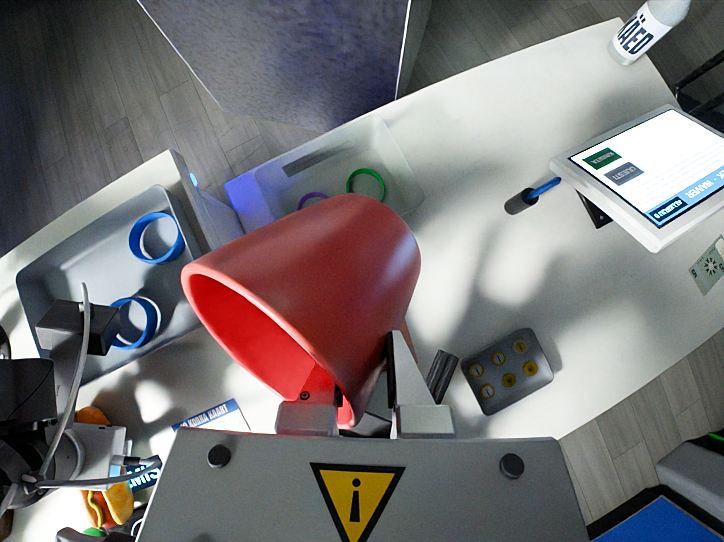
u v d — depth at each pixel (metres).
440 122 0.519
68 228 0.376
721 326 0.475
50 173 1.350
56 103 1.377
